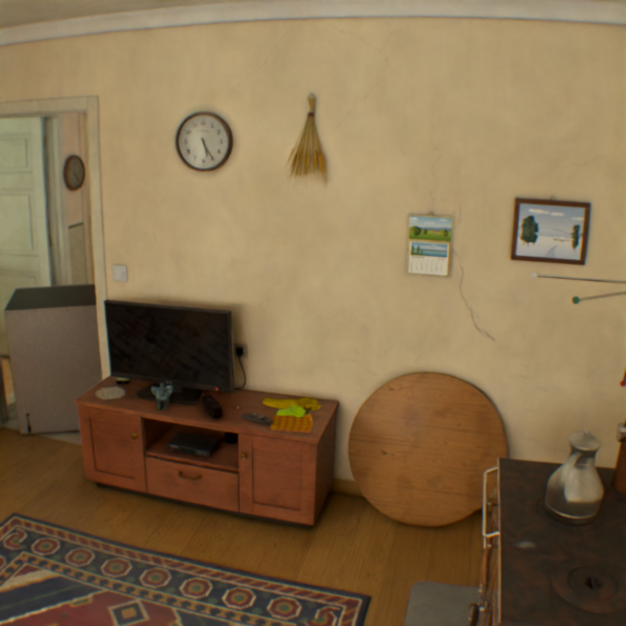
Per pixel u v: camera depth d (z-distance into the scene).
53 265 5.117
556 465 2.222
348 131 2.983
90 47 3.288
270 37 2.984
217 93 3.136
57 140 4.827
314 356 3.317
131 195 3.423
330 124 3.002
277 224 3.207
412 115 2.872
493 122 2.764
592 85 2.581
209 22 3.044
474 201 2.878
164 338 3.298
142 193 3.400
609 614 1.455
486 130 2.783
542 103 2.673
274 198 3.179
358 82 2.911
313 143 3.031
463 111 2.794
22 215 5.037
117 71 3.274
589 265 2.774
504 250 2.887
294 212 3.164
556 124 2.675
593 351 2.857
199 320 3.206
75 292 4.251
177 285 3.467
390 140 2.932
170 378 3.349
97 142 3.403
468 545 2.949
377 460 3.193
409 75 2.830
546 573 1.646
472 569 2.770
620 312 2.774
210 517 3.241
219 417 3.132
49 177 4.929
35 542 2.962
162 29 3.140
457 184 2.884
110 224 3.507
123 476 3.356
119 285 3.584
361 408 3.220
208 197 3.287
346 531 3.112
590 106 2.606
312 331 3.287
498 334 2.989
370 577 2.759
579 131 2.649
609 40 2.507
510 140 2.759
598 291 2.787
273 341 3.369
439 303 3.046
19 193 5.001
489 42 2.680
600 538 1.776
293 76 2.999
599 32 2.512
